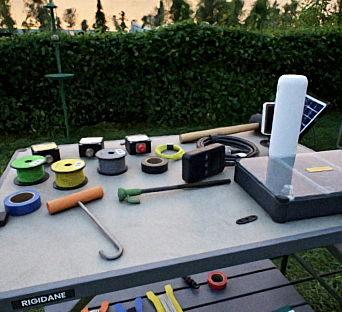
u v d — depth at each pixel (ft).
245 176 1.868
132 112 10.451
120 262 1.293
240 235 1.467
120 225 1.550
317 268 4.471
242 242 1.417
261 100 11.746
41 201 1.782
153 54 9.656
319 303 3.846
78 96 9.665
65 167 1.926
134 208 1.705
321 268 4.445
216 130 2.831
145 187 1.946
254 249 1.382
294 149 2.299
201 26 10.245
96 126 11.485
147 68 9.886
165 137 2.936
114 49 9.447
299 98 2.139
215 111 11.281
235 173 2.001
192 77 10.528
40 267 1.266
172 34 9.765
